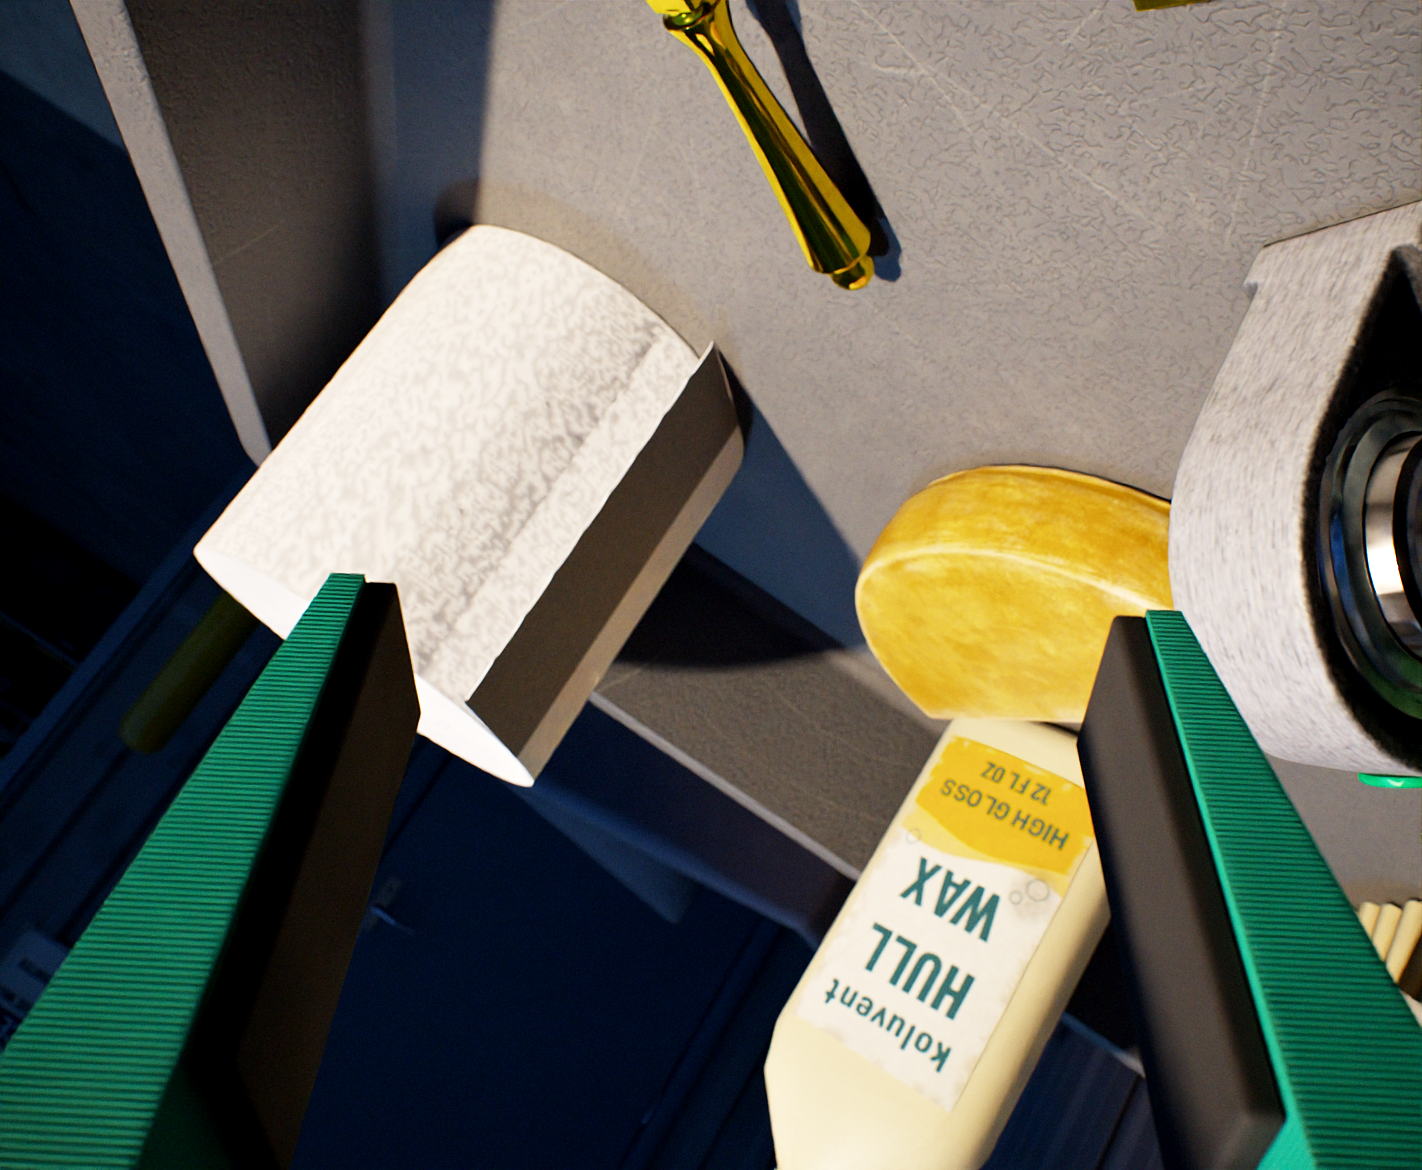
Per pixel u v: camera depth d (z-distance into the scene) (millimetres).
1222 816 68
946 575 314
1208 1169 61
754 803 471
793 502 400
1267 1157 59
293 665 76
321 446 331
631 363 342
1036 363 273
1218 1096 60
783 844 1759
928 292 273
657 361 346
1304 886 65
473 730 338
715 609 485
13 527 12409
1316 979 61
